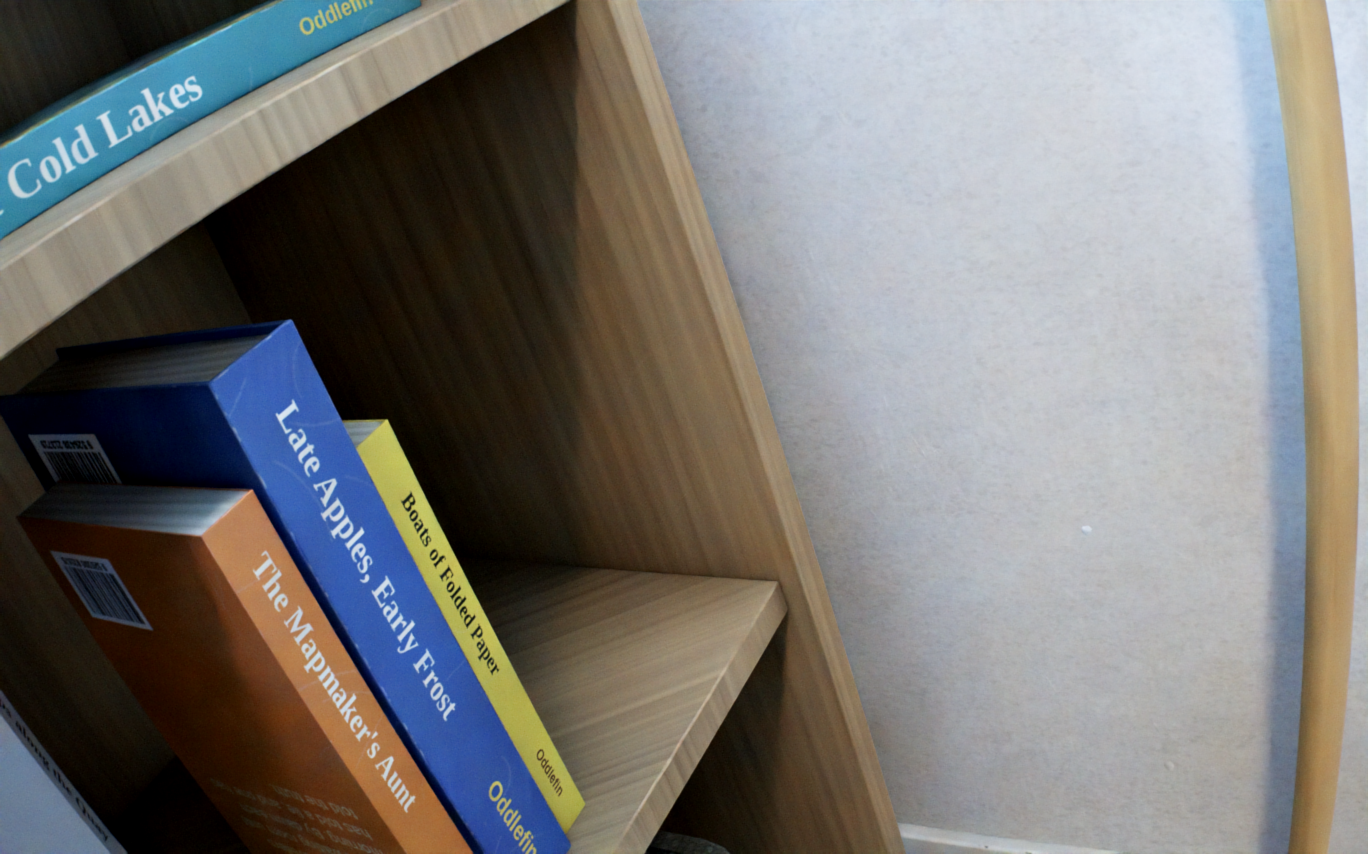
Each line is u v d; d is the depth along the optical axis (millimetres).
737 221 565
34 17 479
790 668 569
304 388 327
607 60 416
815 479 641
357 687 347
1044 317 519
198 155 273
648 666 512
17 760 347
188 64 313
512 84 441
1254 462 508
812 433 623
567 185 458
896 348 567
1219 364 490
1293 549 523
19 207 274
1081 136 461
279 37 338
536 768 425
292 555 330
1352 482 416
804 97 510
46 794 355
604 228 463
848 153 516
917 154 501
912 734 729
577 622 556
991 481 587
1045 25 440
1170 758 639
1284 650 559
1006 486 584
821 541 666
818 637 547
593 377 514
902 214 522
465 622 394
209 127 291
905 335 560
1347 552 431
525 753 420
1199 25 409
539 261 488
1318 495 424
